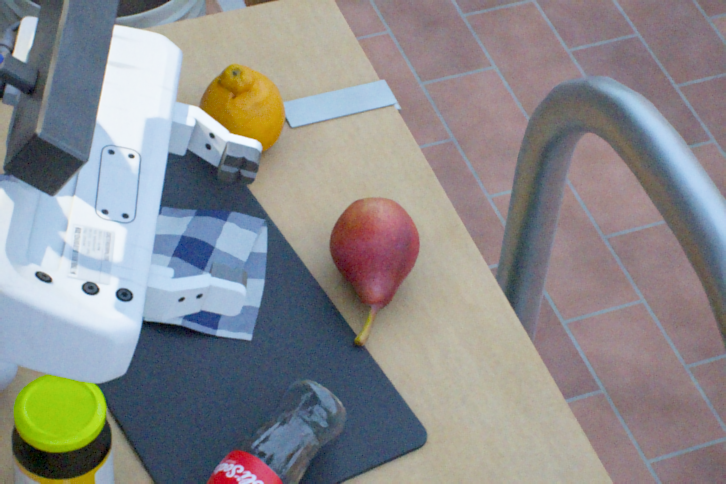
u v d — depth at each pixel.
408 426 1.472
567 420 1.490
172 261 1.537
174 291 0.907
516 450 1.468
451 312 1.553
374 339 1.530
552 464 1.462
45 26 0.905
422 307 1.555
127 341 0.876
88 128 0.859
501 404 1.496
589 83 1.686
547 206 1.848
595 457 1.469
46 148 0.844
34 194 0.909
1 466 1.427
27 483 1.347
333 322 1.534
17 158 0.849
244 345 1.512
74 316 0.866
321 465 1.443
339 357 1.511
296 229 1.601
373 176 1.647
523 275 1.916
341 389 1.490
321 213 1.614
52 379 1.344
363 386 1.494
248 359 1.503
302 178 1.639
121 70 0.980
